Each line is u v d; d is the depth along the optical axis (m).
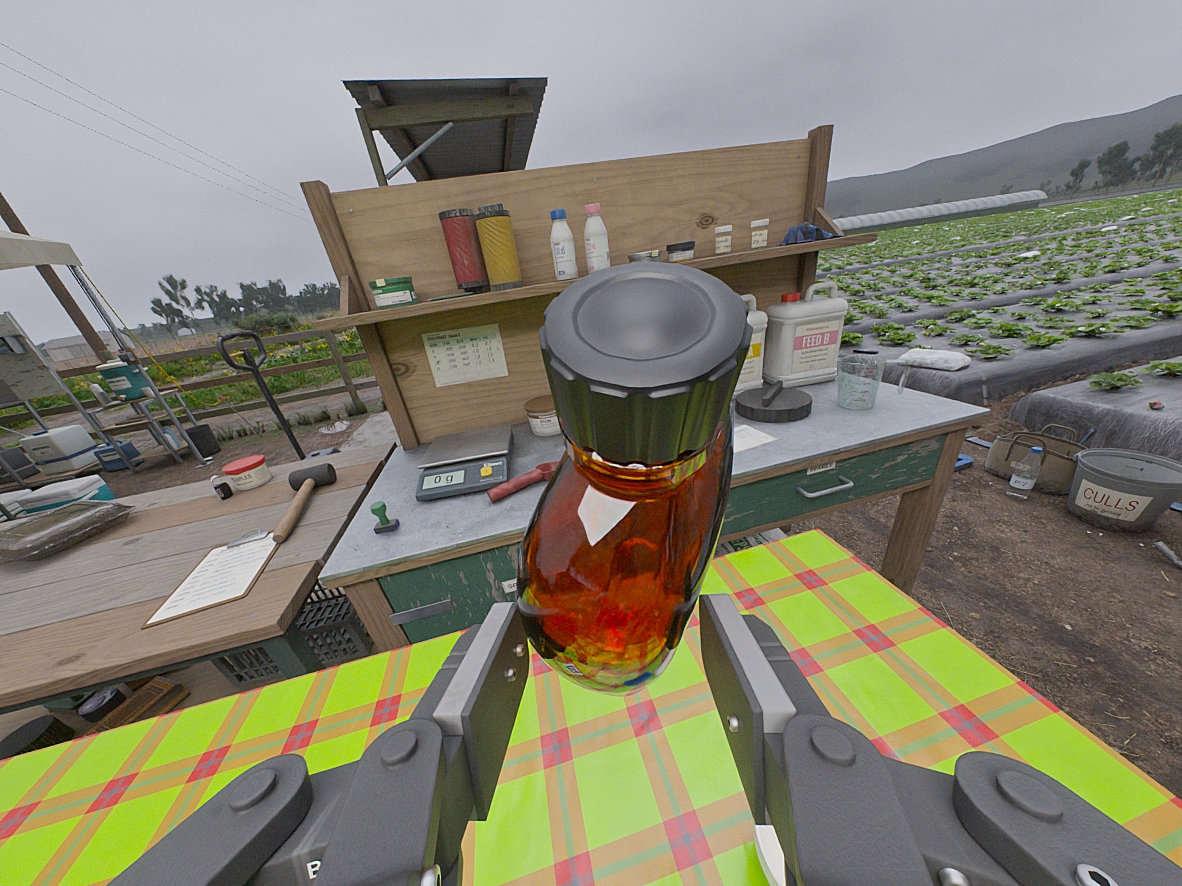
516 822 0.358
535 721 0.438
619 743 0.406
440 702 0.065
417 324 0.983
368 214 0.867
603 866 0.323
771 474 0.751
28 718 1.116
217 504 1.051
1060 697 1.014
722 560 0.624
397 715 0.467
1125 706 0.974
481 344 1.036
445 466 0.839
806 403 0.896
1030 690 0.394
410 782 0.051
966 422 0.815
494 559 0.710
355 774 0.052
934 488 0.914
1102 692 1.010
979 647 1.162
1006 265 6.420
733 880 0.305
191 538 0.897
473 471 0.812
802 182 1.049
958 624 1.237
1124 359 2.594
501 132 2.221
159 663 0.591
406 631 0.734
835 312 1.016
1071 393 1.961
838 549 0.610
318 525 0.868
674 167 0.965
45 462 3.781
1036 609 1.243
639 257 0.905
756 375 1.071
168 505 1.096
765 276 1.137
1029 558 1.426
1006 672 0.413
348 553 0.670
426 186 0.870
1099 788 0.321
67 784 0.445
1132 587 1.263
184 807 0.407
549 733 0.424
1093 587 1.284
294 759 0.056
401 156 2.450
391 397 1.019
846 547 1.610
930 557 1.500
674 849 0.326
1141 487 1.371
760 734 0.058
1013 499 1.726
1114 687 1.015
